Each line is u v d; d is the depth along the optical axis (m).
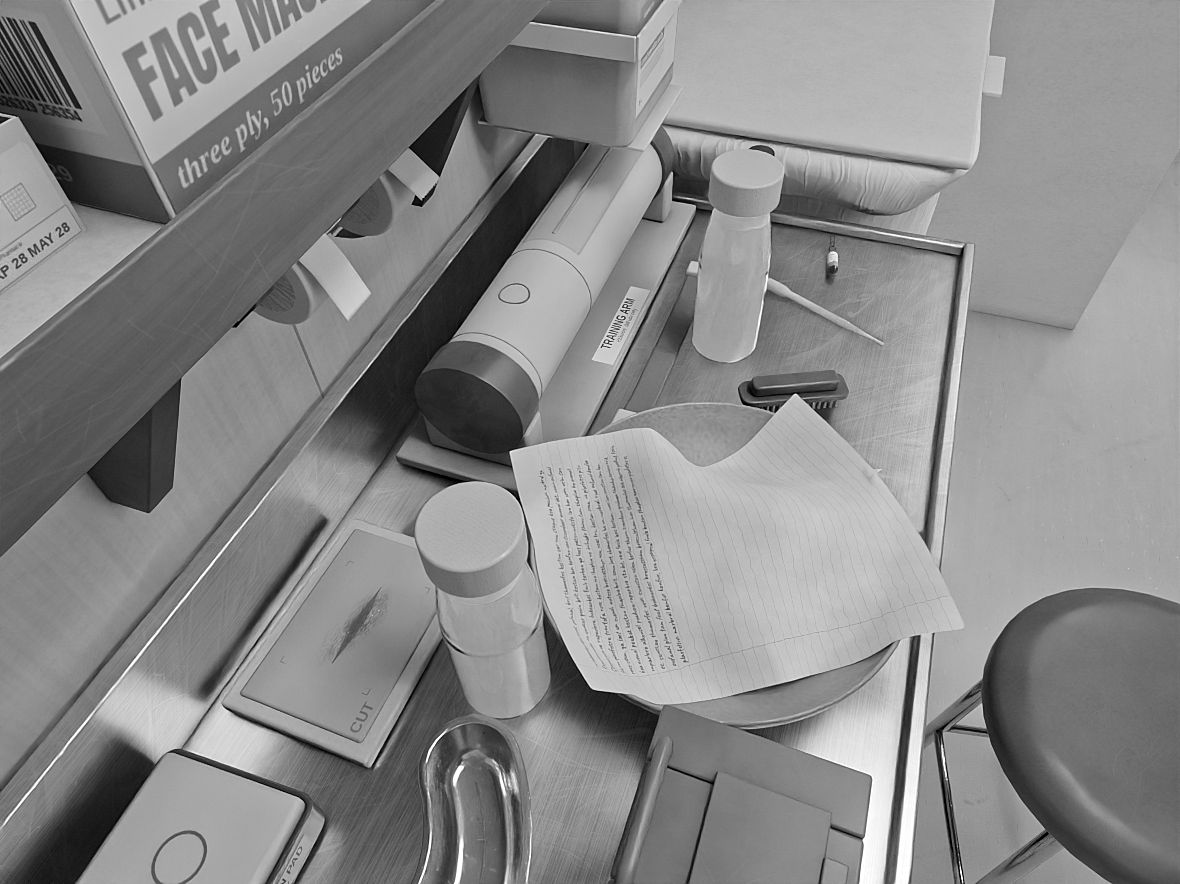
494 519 0.439
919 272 0.884
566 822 0.523
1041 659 0.885
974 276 1.976
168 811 0.491
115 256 0.280
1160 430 1.775
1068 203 1.777
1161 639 0.898
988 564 1.563
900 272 0.885
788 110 0.940
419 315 0.721
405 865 0.509
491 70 0.718
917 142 0.887
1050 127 1.680
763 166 0.667
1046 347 1.953
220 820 0.487
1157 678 0.870
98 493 0.467
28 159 0.265
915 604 0.535
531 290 0.688
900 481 0.697
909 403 0.757
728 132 0.928
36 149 0.267
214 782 0.501
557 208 0.766
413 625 0.599
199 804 0.493
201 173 0.294
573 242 0.735
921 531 0.663
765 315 0.844
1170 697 0.856
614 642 0.549
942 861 1.229
